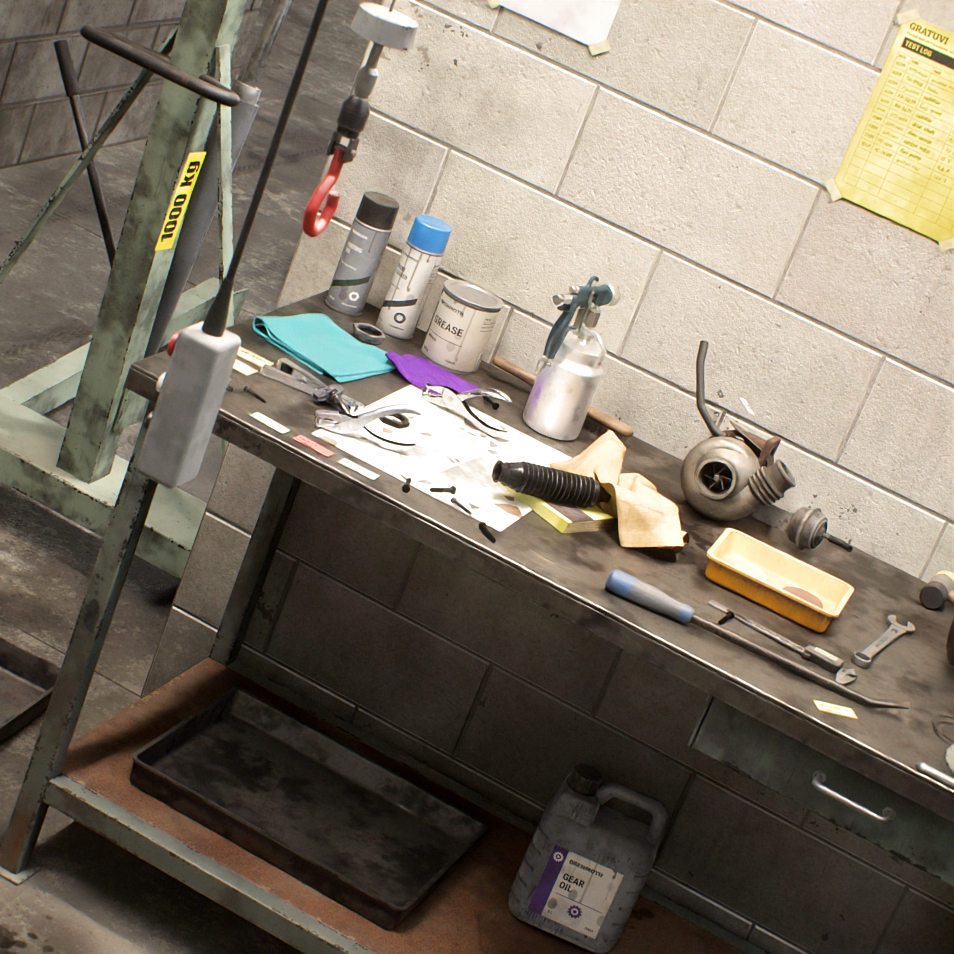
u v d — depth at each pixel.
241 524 4.342
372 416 3.528
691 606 3.438
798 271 3.850
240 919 3.976
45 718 3.759
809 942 4.120
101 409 4.745
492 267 4.043
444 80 3.997
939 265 3.763
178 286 4.776
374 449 3.538
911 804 3.258
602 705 4.159
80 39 6.948
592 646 4.140
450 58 3.984
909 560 3.894
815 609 3.493
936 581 3.770
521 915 3.889
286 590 4.343
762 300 3.883
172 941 3.854
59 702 3.741
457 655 4.242
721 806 4.121
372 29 2.605
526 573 3.352
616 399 4.017
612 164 3.922
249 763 4.045
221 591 4.391
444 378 3.904
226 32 4.419
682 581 3.509
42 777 3.787
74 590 4.789
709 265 3.902
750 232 3.863
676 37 3.834
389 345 3.967
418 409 3.533
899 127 3.733
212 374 2.482
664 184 3.898
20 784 4.102
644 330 3.969
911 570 3.897
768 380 3.911
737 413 3.943
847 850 4.054
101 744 3.940
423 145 4.038
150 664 4.631
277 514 4.217
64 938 3.760
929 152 3.725
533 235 4.003
